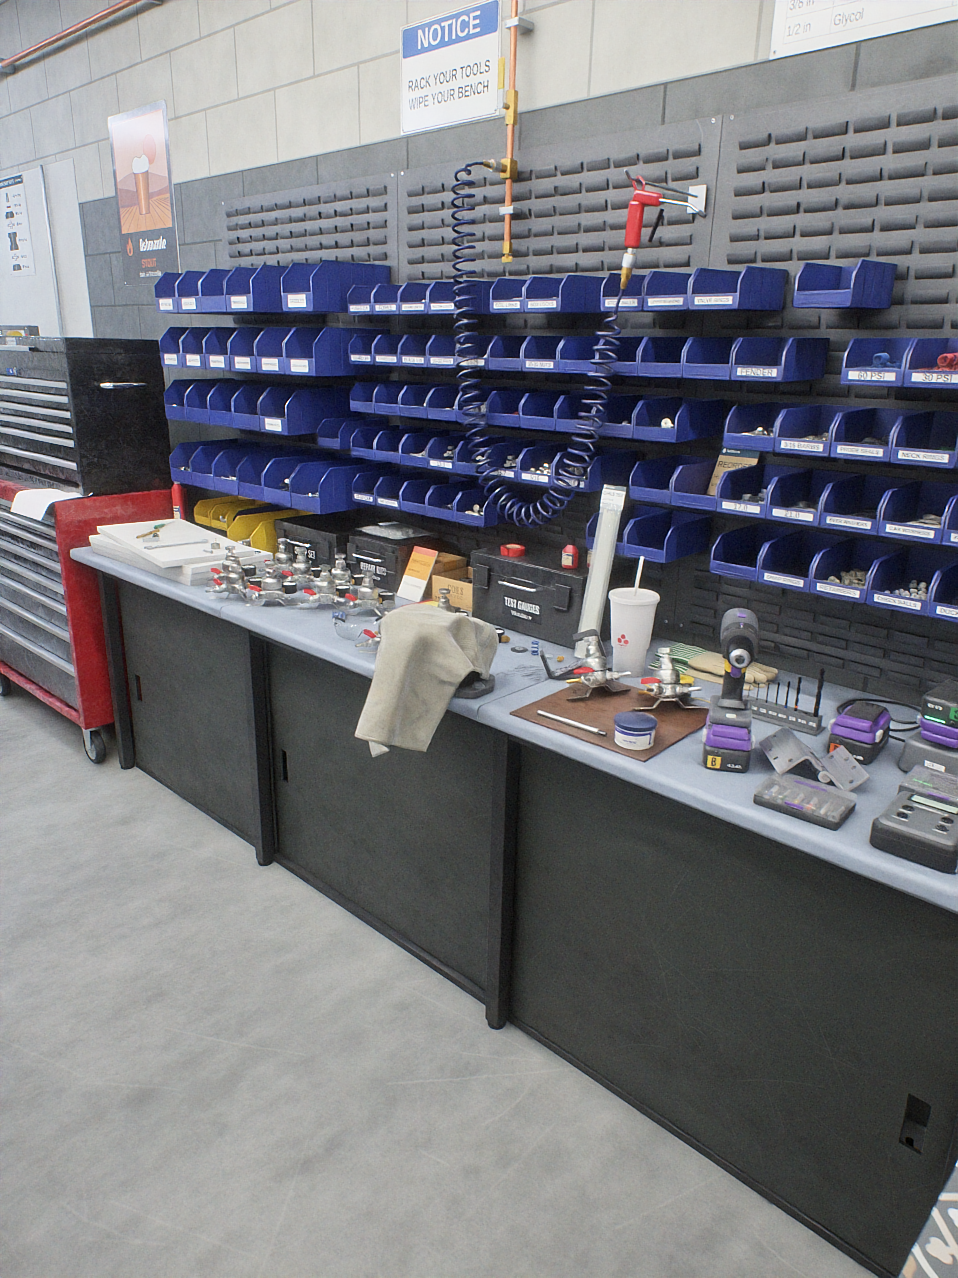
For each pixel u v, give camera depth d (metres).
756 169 1.760
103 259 3.682
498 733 1.801
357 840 2.358
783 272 1.746
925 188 1.570
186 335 2.854
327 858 2.484
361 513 2.838
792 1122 1.563
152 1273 1.481
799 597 1.882
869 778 1.467
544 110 2.082
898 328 1.646
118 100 3.342
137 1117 1.775
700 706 1.716
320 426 2.600
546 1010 1.954
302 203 2.715
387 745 1.748
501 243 2.235
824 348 1.721
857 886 1.382
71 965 2.200
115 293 3.674
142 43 3.153
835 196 1.674
